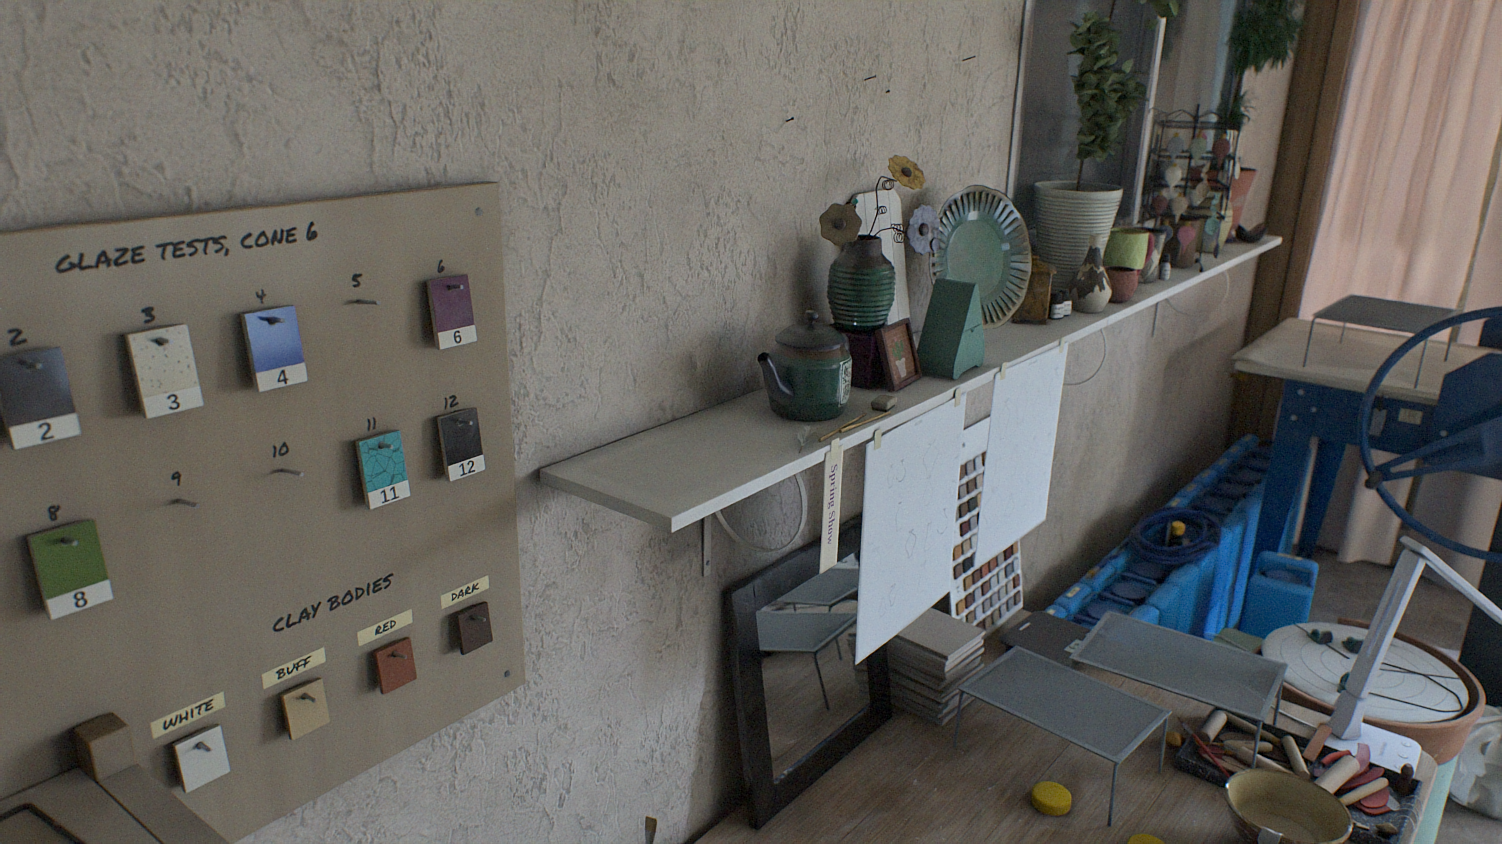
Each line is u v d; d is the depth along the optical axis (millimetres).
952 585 2352
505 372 1297
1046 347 2020
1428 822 2316
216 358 1021
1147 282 2561
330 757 1224
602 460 1428
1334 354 3289
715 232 1569
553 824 1581
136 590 1012
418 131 1154
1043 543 2898
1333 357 3255
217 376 1026
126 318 952
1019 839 1869
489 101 1216
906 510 1717
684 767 1811
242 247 1017
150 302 964
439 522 1270
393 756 1319
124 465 978
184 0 950
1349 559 3908
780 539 1888
